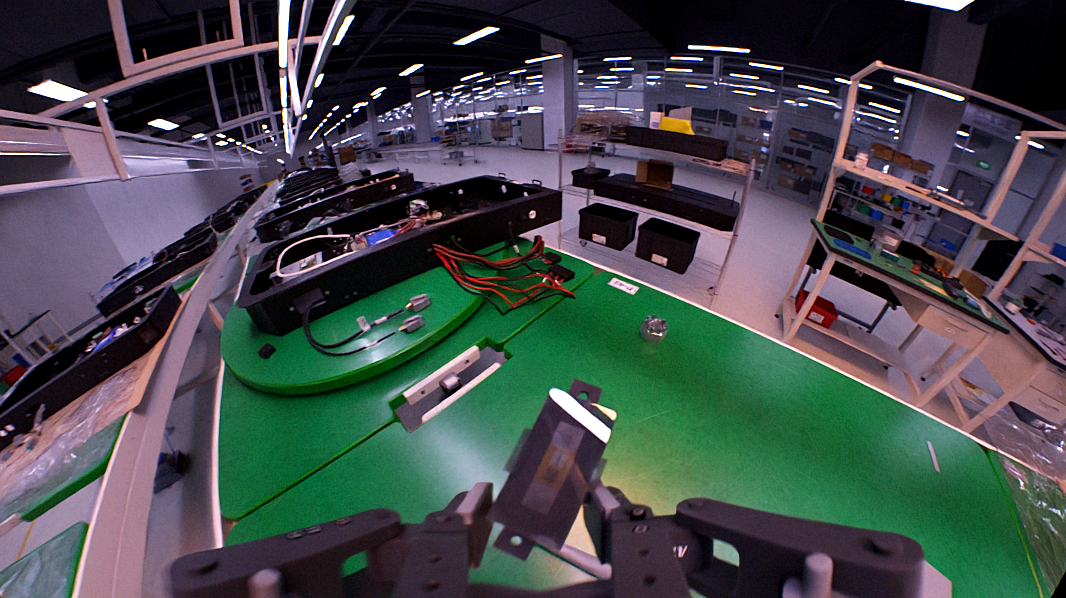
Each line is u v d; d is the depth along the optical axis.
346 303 0.535
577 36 4.689
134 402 0.241
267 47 0.794
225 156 2.969
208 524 0.462
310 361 0.397
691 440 0.303
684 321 0.514
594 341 0.490
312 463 0.276
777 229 3.045
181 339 0.555
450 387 0.433
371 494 0.256
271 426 0.311
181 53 0.461
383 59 6.476
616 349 0.469
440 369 0.449
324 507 0.226
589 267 0.712
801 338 1.325
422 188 2.206
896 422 0.190
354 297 0.544
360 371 0.392
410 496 0.262
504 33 8.069
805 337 1.324
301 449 0.290
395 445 0.323
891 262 0.668
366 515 0.052
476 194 1.139
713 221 1.276
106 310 0.515
